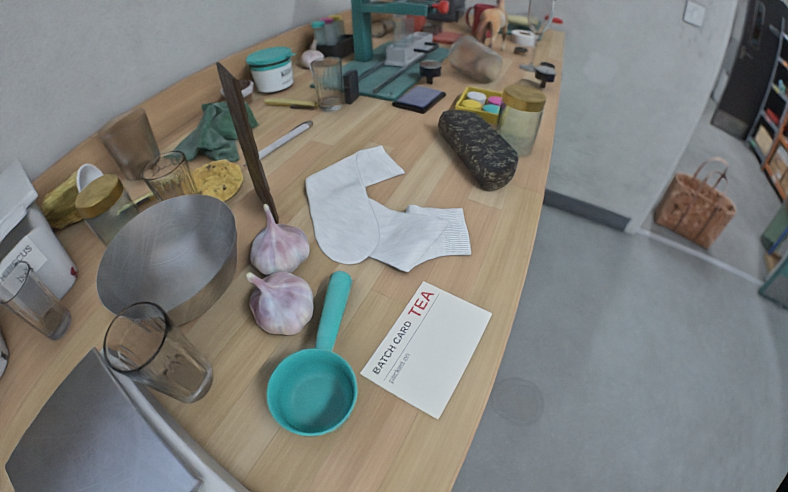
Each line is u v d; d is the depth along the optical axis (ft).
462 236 1.106
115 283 0.864
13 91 0.885
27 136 1.043
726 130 8.072
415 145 1.534
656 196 4.257
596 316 3.943
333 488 0.613
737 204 5.391
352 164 1.373
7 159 0.969
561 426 3.032
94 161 1.407
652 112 3.555
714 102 10.301
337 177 1.336
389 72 2.177
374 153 1.476
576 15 3.324
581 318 3.949
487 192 1.281
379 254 1.067
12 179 0.807
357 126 1.684
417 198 1.269
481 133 1.364
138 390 0.654
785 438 1.621
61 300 0.959
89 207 0.901
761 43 5.086
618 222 4.918
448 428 0.701
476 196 1.266
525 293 4.294
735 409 2.530
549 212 5.378
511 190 1.286
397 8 1.922
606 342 3.664
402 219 1.157
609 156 4.341
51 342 0.829
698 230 4.482
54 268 0.896
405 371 0.804
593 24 3.282
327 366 0.788
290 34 2.393
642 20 2.877
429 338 0.865
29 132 1.047
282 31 2.389
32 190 0.729
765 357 2.848
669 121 3.474
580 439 2.891
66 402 0.564
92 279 1.033
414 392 0.764
